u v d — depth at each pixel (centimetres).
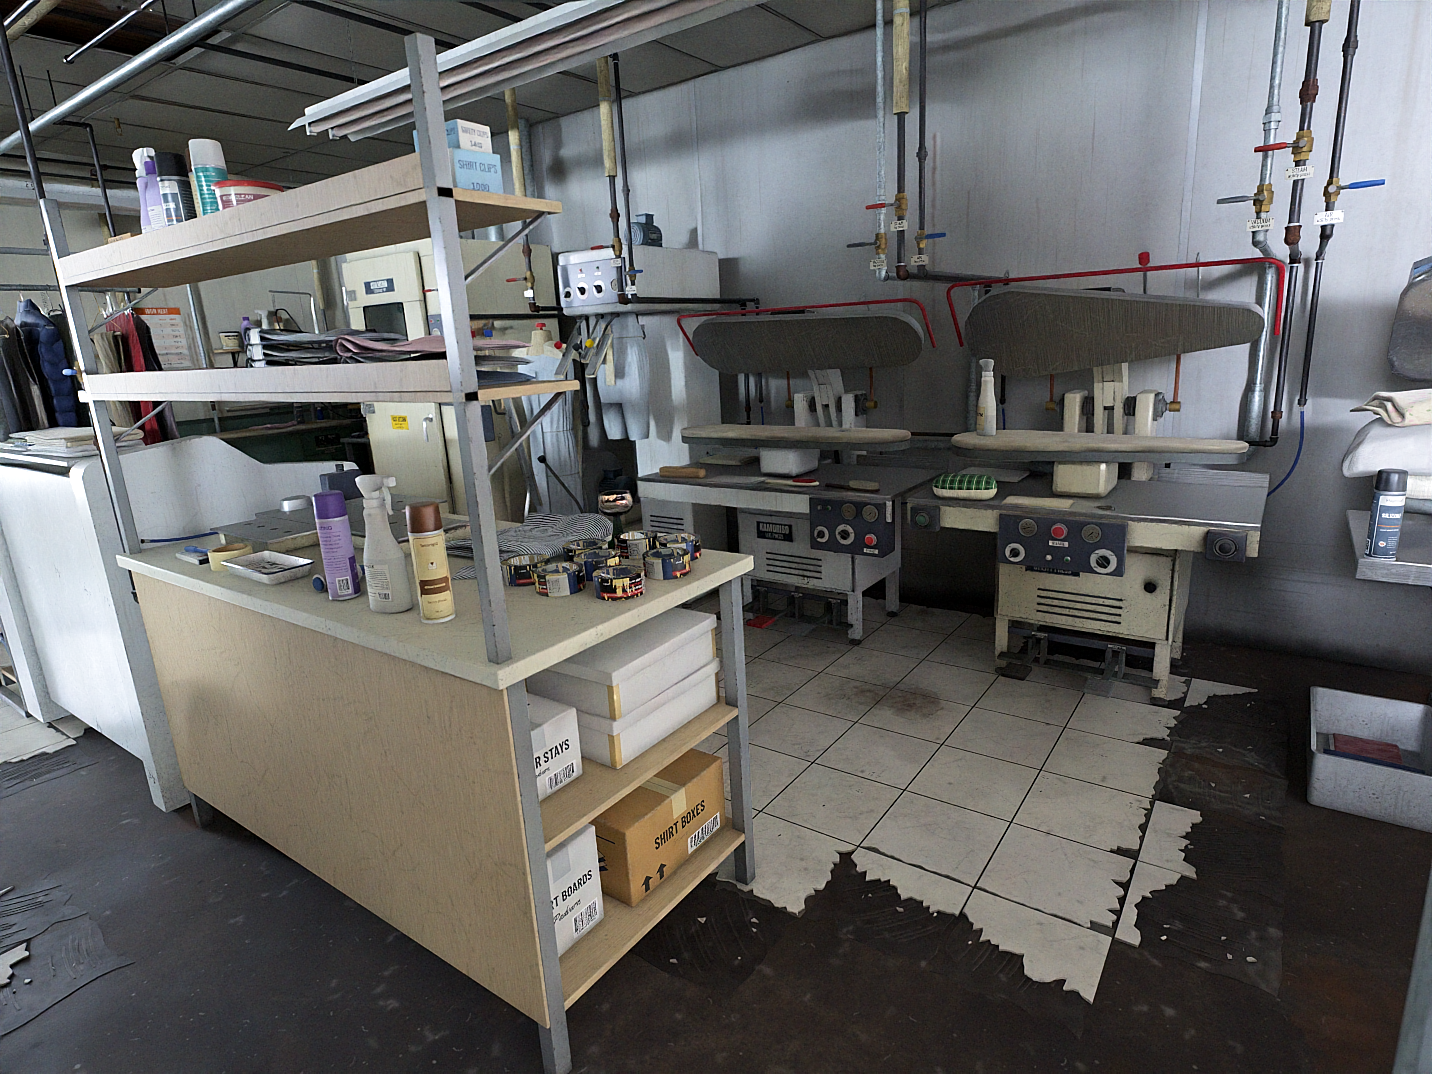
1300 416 303.7
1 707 348.3
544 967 150.3
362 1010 176.9
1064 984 174.5
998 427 380.2
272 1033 172.2
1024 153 346.8
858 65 379.5
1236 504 258.2
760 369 378.9
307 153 548.5
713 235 447.7
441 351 135.4
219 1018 176.9
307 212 136.4
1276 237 303.2
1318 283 291.0
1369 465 212.6
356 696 167.0
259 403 628.3
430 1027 171.5
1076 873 208.1
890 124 377.1
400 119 344.2
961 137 360.2
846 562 355.5
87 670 283.0
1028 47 336.7
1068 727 282.4
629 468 526.2
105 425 219.5
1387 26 272.8
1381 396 220.7
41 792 276.4
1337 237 292.9
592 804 159.6
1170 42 308.3
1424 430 206.9
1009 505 274.1
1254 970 175.4
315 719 181.1
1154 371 337.0
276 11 321.3
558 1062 156.2
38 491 268.0
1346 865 205.8
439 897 166.0
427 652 142.6
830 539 315.1
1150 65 313.7
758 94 412.6
